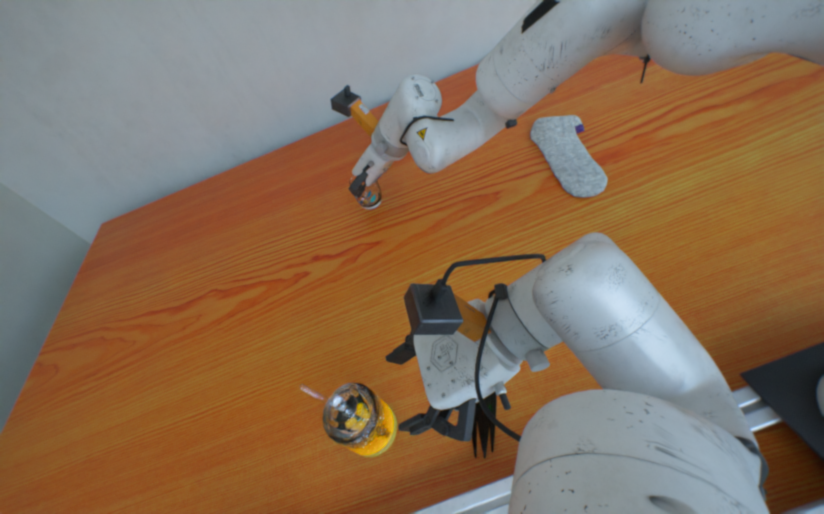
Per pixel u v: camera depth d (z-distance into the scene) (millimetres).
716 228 587
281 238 891
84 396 749
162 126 1139
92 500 600
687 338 241
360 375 603
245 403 632
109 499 592
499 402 516
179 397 680
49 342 895
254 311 763
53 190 1206
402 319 648
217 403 648
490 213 747
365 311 682
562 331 260
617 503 102
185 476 580
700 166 672
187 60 1028
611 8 320
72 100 1034
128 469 616
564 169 751
